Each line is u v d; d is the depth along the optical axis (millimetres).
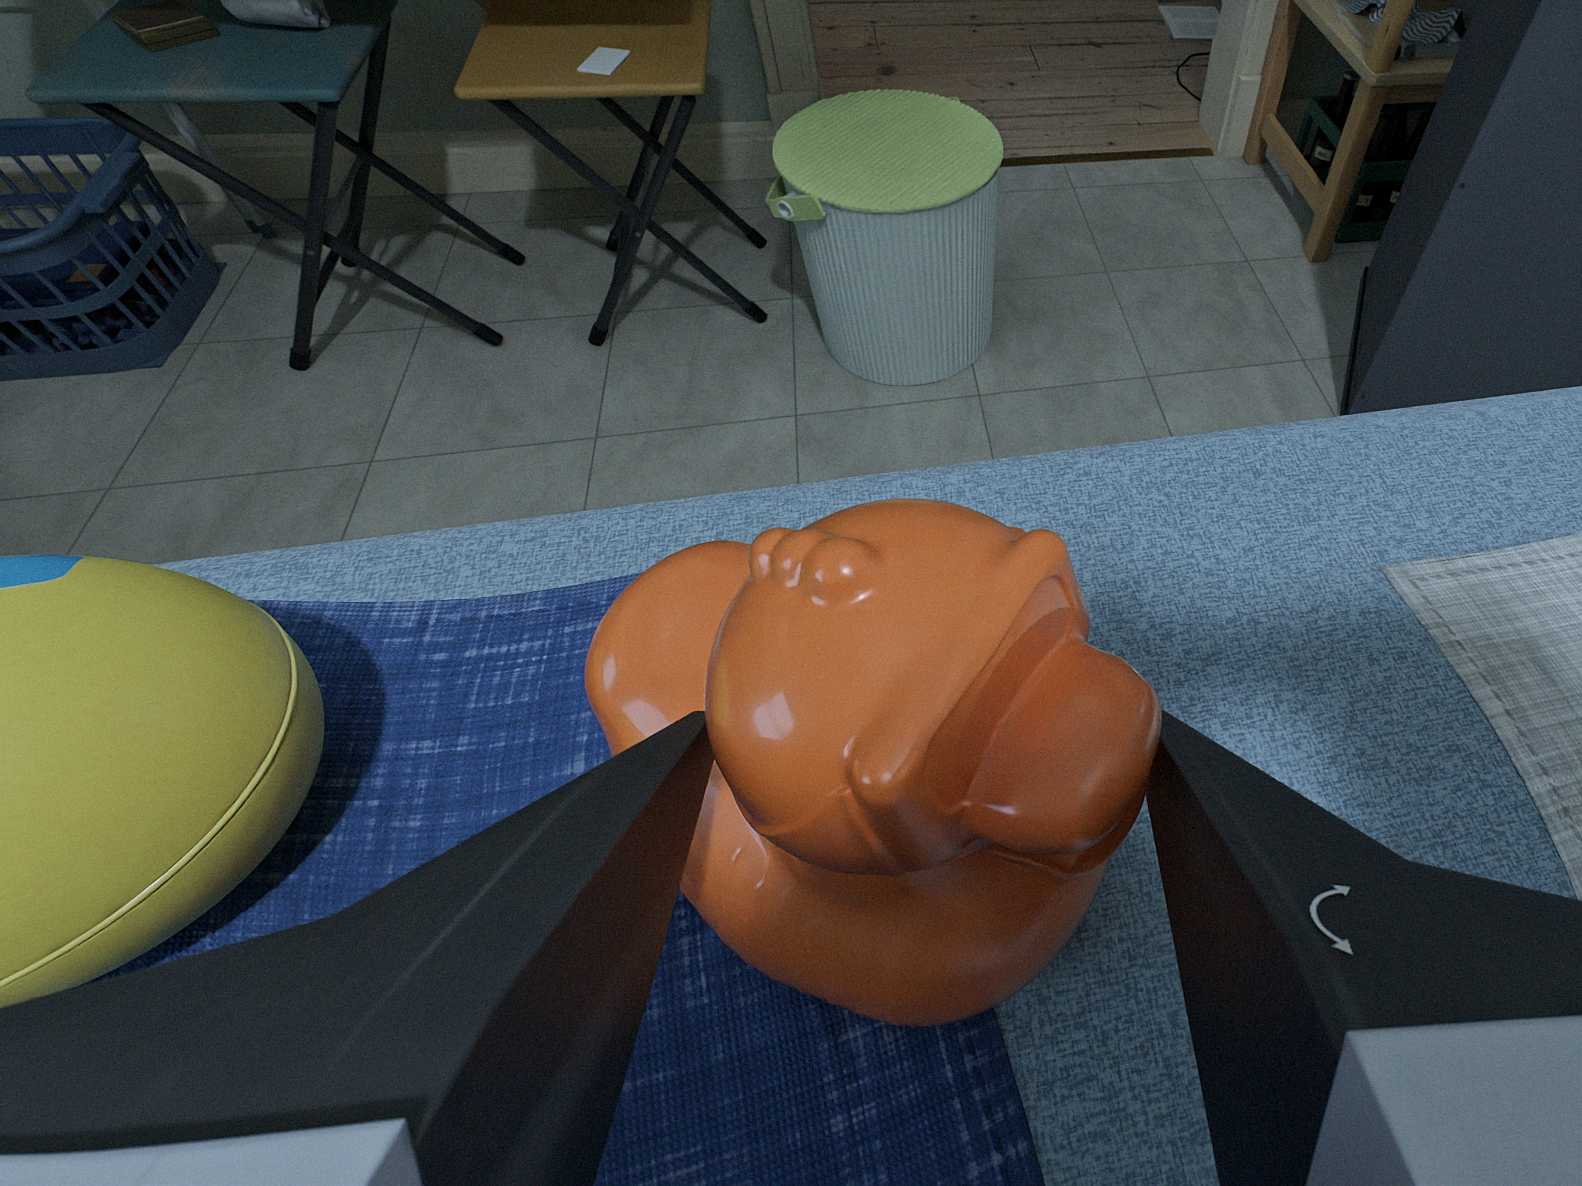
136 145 1315
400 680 175
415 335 1443
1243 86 1891
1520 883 168
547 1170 67
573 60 1178
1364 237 1837
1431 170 1318
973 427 1413
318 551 195
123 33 1114
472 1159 56
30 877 111
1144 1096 141
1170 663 192
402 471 1266
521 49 1184
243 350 1391
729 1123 135
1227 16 1891
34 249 1177
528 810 83
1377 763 181
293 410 1322
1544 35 961
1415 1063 57
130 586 129
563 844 77
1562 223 1108
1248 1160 75
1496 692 194
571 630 185
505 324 1477
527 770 166
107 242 1367
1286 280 1739
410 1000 58
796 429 1380
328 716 170
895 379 1446
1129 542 213
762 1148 133
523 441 1319
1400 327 1295
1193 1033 91
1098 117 2099
